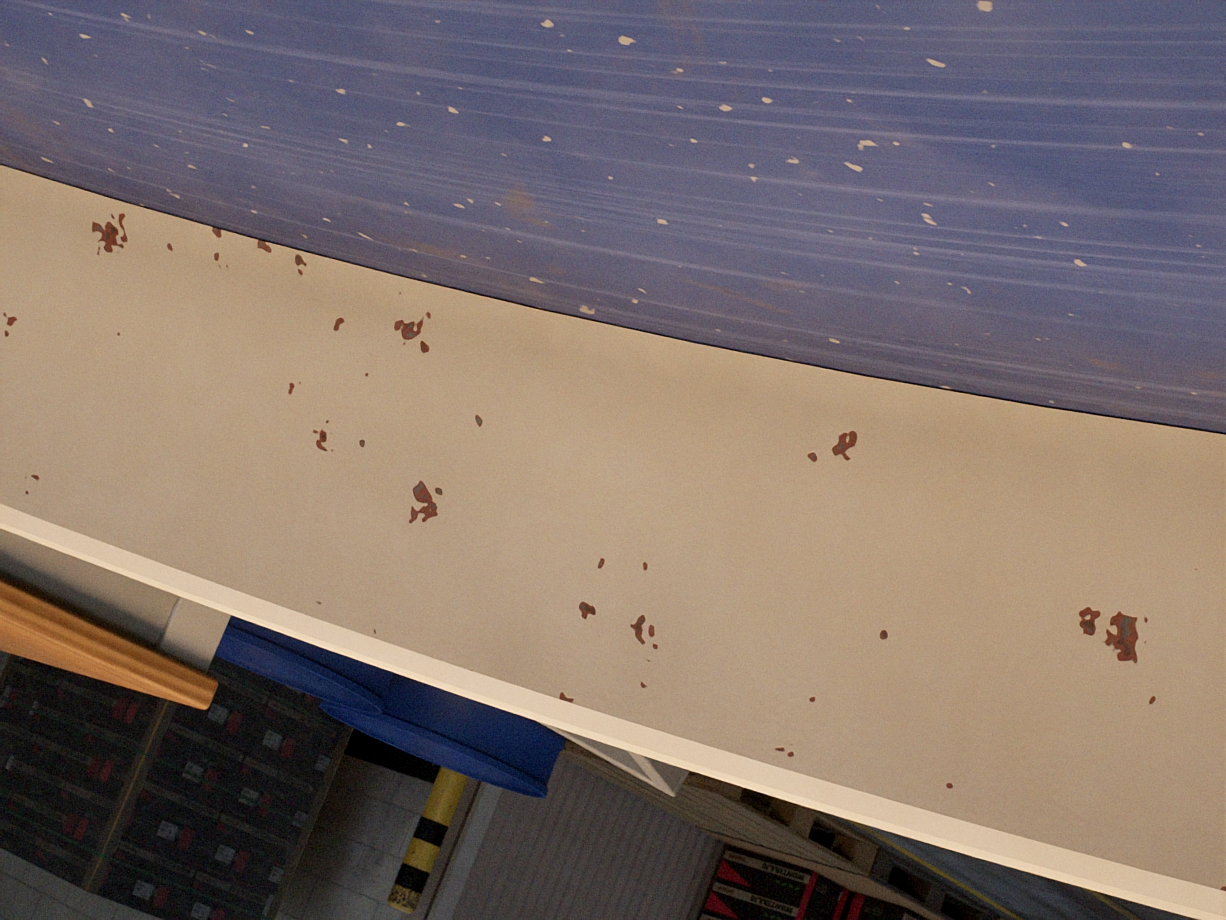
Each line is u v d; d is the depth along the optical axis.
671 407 0.616
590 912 8.638
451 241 0.608
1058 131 0.400
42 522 0.701
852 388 0.583
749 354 0.600
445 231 0.601
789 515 0.591
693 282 0.563
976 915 9.170
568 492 0.628
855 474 0.582
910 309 0.520
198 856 7.626
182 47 0.537
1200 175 0.394
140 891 7.440
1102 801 0.524
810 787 0.575
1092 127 0.393
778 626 0.588
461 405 0.649
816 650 0.580
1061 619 0.540
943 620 0.560
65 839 7.440
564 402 0.633
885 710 0.565
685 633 0.603
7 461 0.707
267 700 7.838
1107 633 0.531
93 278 0.703
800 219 0.493
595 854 8.637
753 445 0.600
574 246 0.571
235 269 0.686
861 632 0.573
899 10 0.379
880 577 0.573
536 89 0.478
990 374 0.542
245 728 7.751
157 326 0.694
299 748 7.969
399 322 0.662
